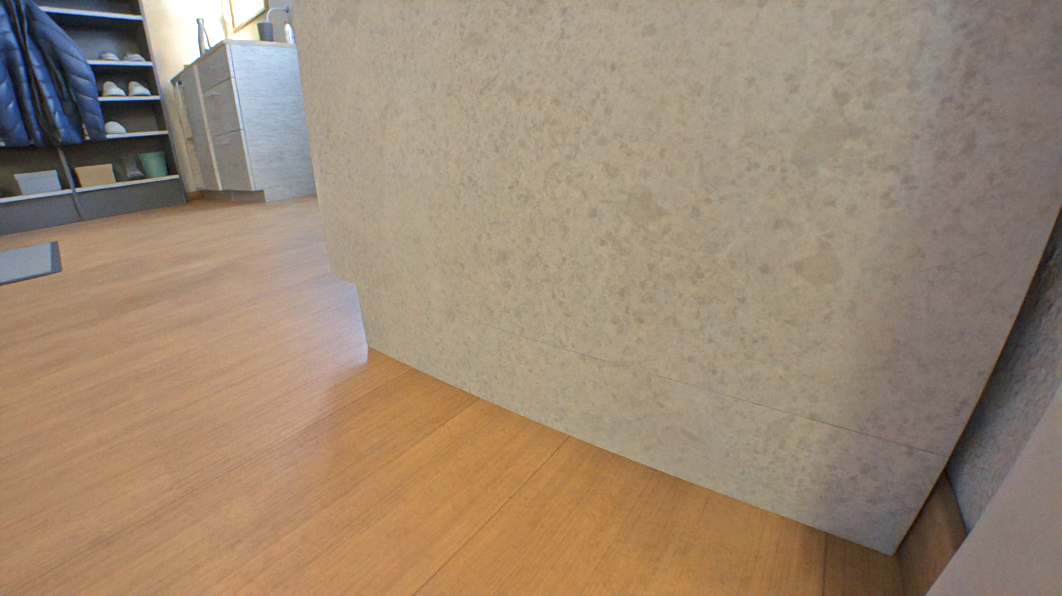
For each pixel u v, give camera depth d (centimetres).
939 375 16.6
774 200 19.0
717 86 18.9
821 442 21.0
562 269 28.2
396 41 30.5
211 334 52.5
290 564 21.9
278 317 57.5
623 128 22.5
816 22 15.5
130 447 30.8
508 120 26.9
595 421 30.8
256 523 24.5
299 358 45.9
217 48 174.3
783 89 17.2
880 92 15.0
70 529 22.9
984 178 13.7
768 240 19.8
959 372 16.0
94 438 31.7
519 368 33.9
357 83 34.9
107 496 25.7
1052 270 14.2
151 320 57.7
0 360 45.6
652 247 23.9
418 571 21.8
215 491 26.9
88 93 173.8
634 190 23.4
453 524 25.0
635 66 20.9
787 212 18.8
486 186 29.8
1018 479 11.6
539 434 33.3
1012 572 10.6
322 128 40.4
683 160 21.2
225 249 102.4
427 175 33.1
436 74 29.2
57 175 199.0
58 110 167.6
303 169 215.0
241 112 182.0
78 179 203.9
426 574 21.6
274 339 50.7
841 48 15.3
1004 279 14.2
